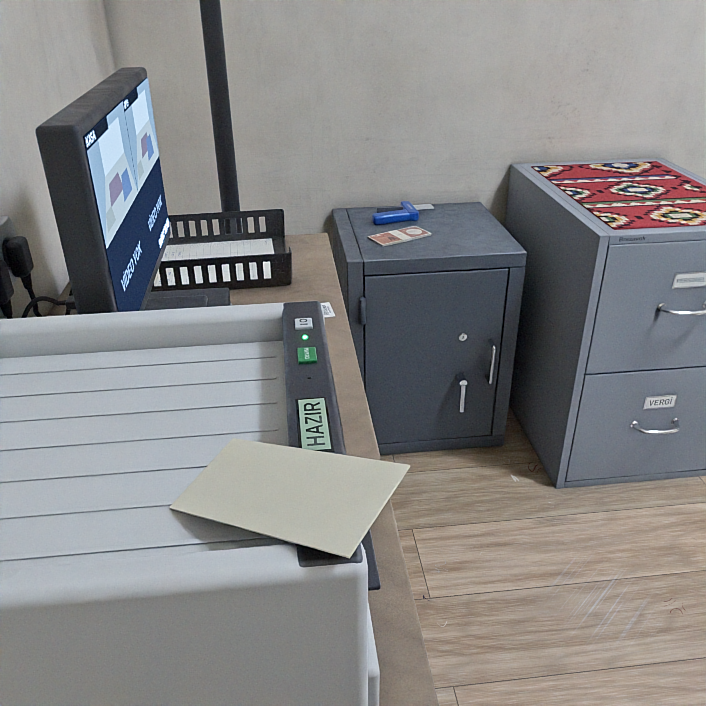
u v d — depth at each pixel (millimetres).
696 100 1975
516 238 1996
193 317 662
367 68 1835
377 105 1885
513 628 1439
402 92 1875
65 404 584
